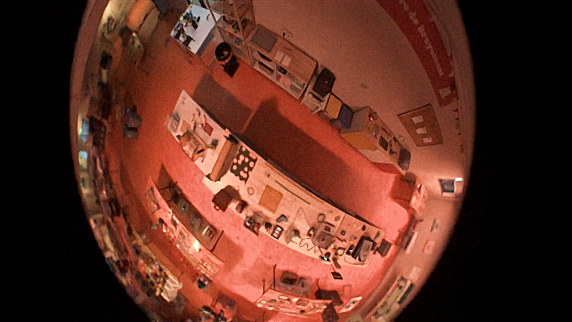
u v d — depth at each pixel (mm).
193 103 1947
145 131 2563
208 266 1409
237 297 1783
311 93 2141
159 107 2687
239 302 1731
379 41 912
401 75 914
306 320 1455
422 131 970
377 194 2317
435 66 417
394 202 2217
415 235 1220
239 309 1638
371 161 2365
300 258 2107
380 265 1758
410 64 728
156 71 2881
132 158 2386
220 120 2643
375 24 825
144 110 2670
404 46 687
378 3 654
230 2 1606
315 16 1275
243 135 2595
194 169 2453
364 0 743
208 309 1000
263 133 2604
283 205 1551
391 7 573
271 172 1629
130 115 2127
